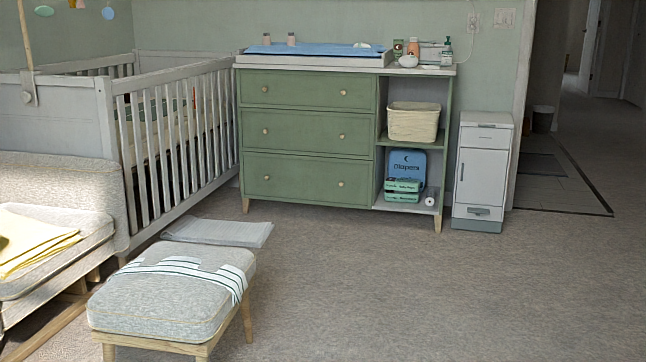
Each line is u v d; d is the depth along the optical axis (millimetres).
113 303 1531
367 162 2928
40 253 1700
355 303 2258
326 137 2950
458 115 3227
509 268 2575
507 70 3084
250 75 2950
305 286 2393
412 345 1977
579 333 2055
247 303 1915
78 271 1925
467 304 2256
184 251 1810
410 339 2013
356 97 2843
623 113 6574
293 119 2965
